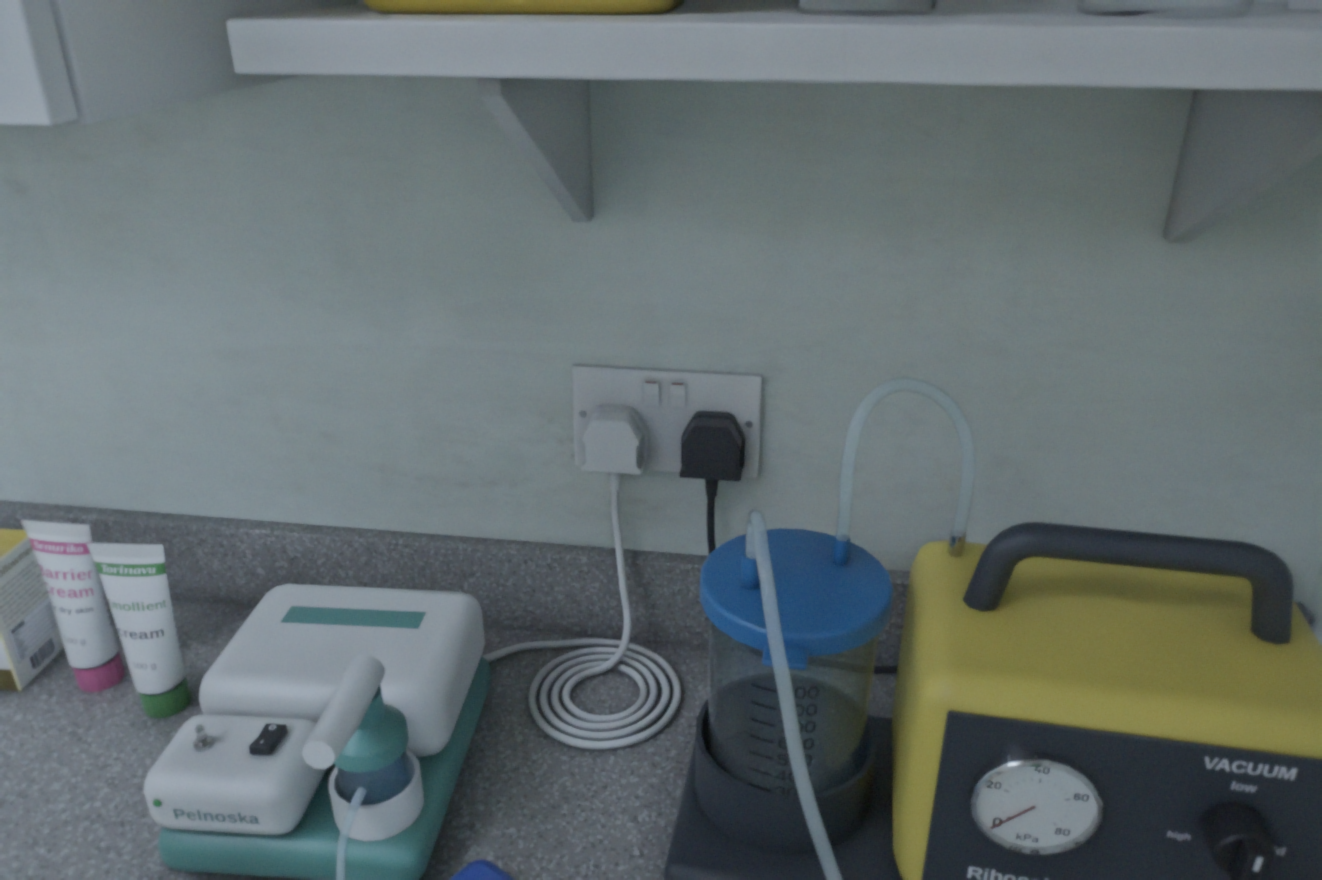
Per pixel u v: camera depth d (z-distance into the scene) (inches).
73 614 30.02
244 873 24.35
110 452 34.19
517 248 28.92
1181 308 26.89
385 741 23.30
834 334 28.63
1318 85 15.87
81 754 28.72
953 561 24.15
